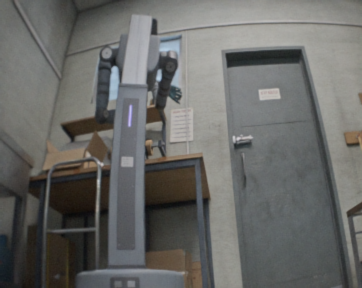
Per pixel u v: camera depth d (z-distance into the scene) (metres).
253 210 2.251
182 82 2.491
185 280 1.399
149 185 1.721
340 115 2.475
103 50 1.242
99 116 1.214
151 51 1.279
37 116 2.046
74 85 2.443
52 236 1.540
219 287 1.944
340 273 2.119
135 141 0.991
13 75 1.653
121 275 0.759
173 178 1.683
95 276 0.748
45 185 1.406
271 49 2.672
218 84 2.501
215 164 2.248
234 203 2.154
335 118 2.460
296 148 2.455
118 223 0.873
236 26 2.758
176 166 1.481
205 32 2.710
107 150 1.844
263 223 2.221
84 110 2.352
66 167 1.519
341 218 2.155
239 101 2.575
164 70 1.407
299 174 2.377
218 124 2.367
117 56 1.206
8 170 1.107
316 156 2.441
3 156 1.067
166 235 2.041
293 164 2.403
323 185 2.356
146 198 1.912
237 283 1.961
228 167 2.246
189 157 1.486
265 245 2.165
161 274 0.842
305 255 2.154
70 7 2.597
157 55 1.285
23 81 1.804
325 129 2.414
